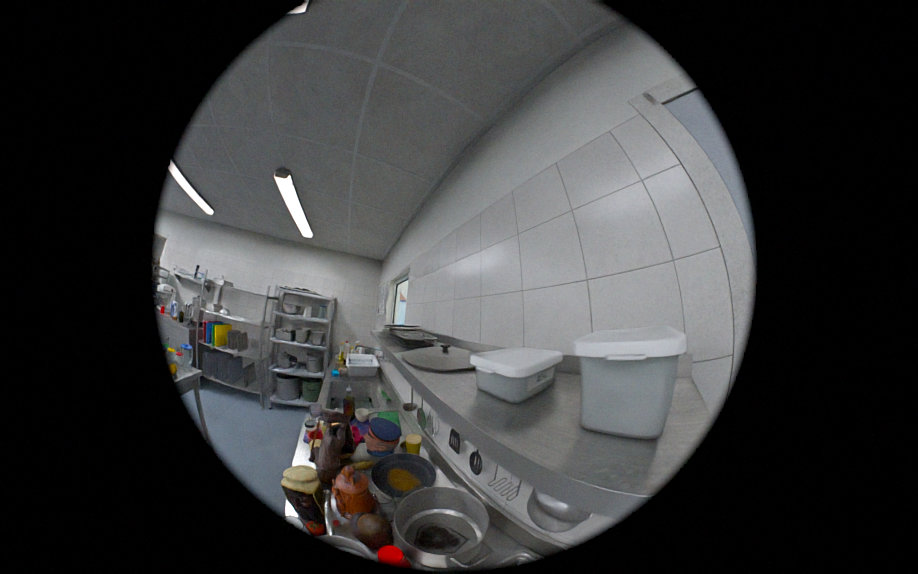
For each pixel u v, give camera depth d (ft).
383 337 2.515
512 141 1.967
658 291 0.616
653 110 0.516
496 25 0.922
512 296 1.592
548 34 0.884
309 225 5.722
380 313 7.115
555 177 1.368
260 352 4.361
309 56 0.949
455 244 2.746
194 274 3.122
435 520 0.749
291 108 1.643
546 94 1.490
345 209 4.958
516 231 1.700
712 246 0.335
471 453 1.310
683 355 0.397
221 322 3.991
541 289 1.343
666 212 0.594
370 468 1.453
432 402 0.759
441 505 0.943
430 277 3.341
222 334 3.617
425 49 1.281
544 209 1.442
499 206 1.998
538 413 0.534
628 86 0.634
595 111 0.978
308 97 1.584
